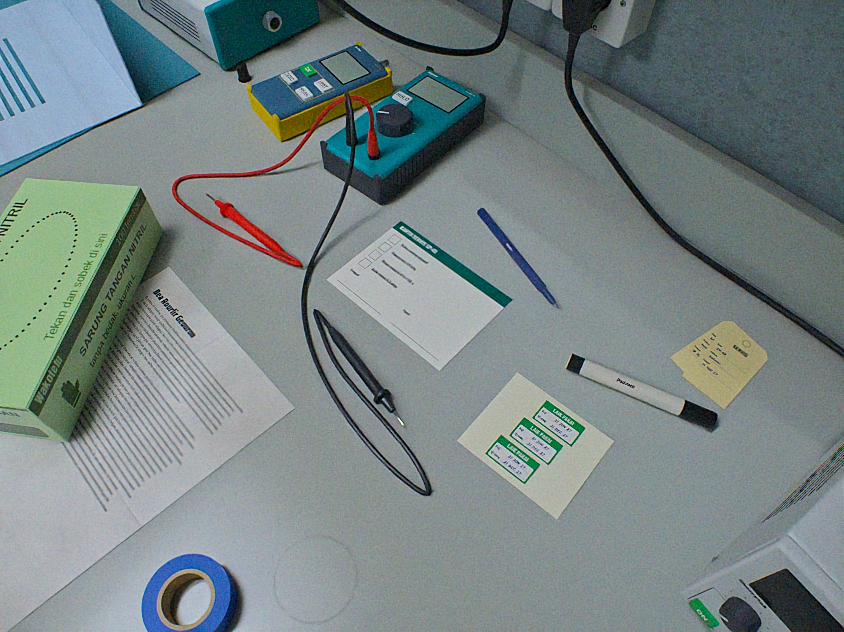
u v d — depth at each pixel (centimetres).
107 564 45.3
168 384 53.6
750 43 49.4
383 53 80.8
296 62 79.7
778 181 54.7
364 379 52.9
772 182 53.9
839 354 55.4
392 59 80.1
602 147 61.4
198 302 58.5
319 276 60.3
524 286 59.8
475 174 68.3
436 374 54.4
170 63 79.1
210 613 41.8
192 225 64.0
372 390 52.3
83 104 74.2
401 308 58.2
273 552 46.0
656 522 47.3
